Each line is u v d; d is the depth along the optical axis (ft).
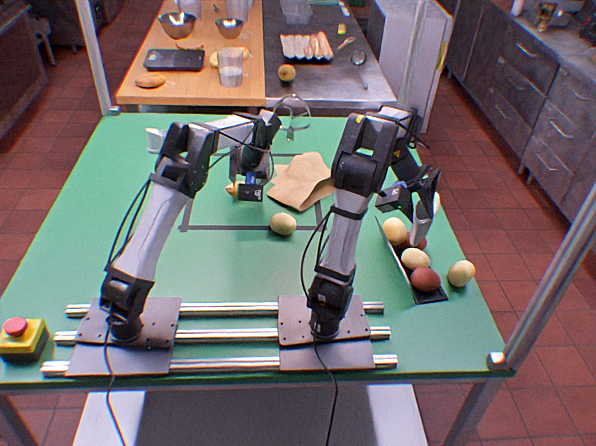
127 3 18.647
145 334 3.235
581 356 6.943
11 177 9.482
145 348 3.188
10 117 10.066
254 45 8.224
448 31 10.210
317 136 5.690
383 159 2.693
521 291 7.881
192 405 5.228
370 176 2.710
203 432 5.005
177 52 7.518
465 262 3.807
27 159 9.999
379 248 4.219
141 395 5.284
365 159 2.743
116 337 3.154
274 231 4.313
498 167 10.846
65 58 14.174
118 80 13.217
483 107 11.871
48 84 12.773
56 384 3.078
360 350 3.275
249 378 3.177
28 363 3.147
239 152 4.252
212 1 10.083
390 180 5.058
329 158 5.325
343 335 3.325
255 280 3.837
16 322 3.084
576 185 8.411
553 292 2.802
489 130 12.210
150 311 3.428
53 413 5.831
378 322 3.580
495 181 10.391
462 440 4.049
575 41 9.425
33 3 13.306
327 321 3.177
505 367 3.299
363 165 2.726
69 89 12.617
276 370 3.207
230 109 7.792
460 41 13.240
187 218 4.381
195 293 3.695
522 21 10.275
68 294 3.614
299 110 6.813
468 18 12.730
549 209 9.706
